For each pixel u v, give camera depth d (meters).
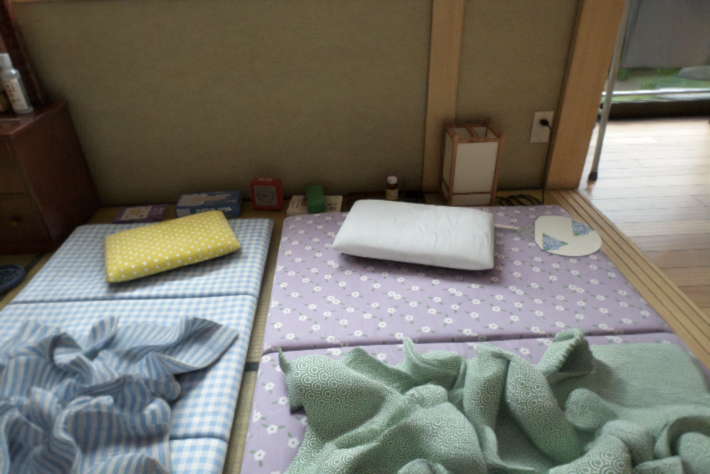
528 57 1.635
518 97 1.707
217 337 1.119
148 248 1.365
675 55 1.751
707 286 1.330
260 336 1.210
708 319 1.216
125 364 1.043
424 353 1.028
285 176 1.839
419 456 0.790
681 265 1.418
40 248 1.565
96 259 1.452
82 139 1.734
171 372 1.003
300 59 1.613
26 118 1.466
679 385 0.941
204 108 1.690
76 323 1.193
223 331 1.136
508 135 1.782
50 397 0.897
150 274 1.331
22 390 0.974
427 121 1.730
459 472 0.730
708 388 0.933
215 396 0.985
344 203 1.823
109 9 1.513
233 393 1.003
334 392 0.866
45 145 1.521
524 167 1.853
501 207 1.622
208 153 1.779
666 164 2.047
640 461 0.712
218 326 1.144
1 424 0.840
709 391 0.927
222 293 1.284
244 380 1.088
